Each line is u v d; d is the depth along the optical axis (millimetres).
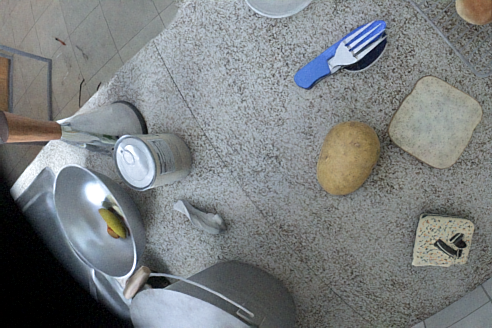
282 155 473
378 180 458
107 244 399
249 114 490
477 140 467
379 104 488
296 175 464
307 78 487
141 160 372
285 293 388
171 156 416
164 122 489
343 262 423
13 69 1452
